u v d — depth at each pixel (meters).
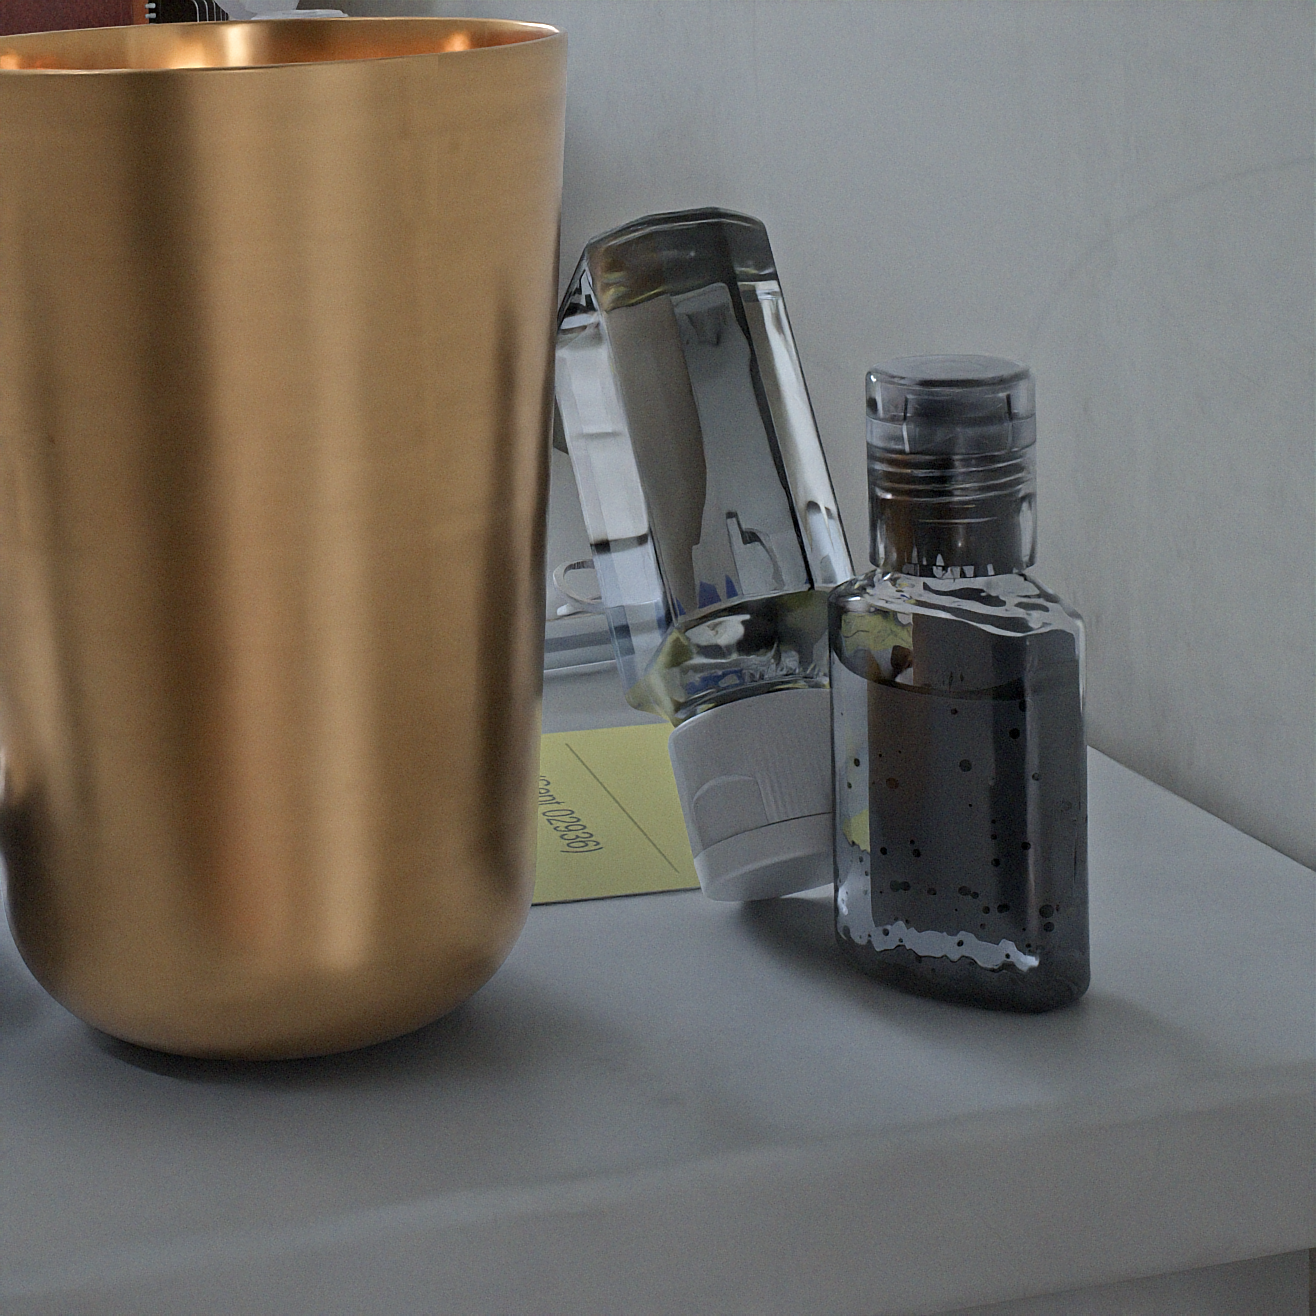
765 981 0.399
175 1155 0.354
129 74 0.346
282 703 0.358
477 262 0.360
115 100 0.347
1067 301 0.536
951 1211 0.355
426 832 0.367
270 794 0.360
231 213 0.347
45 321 0.356
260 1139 0.357
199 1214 0.339
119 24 0.796
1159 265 0.506
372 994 0.368
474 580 0.367
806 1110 0.359
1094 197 0.525
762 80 0.658
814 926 0.417
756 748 0.413
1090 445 0.532
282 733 0.359
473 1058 0.378
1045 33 0.538
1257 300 0.478
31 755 0.371
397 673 0.362
